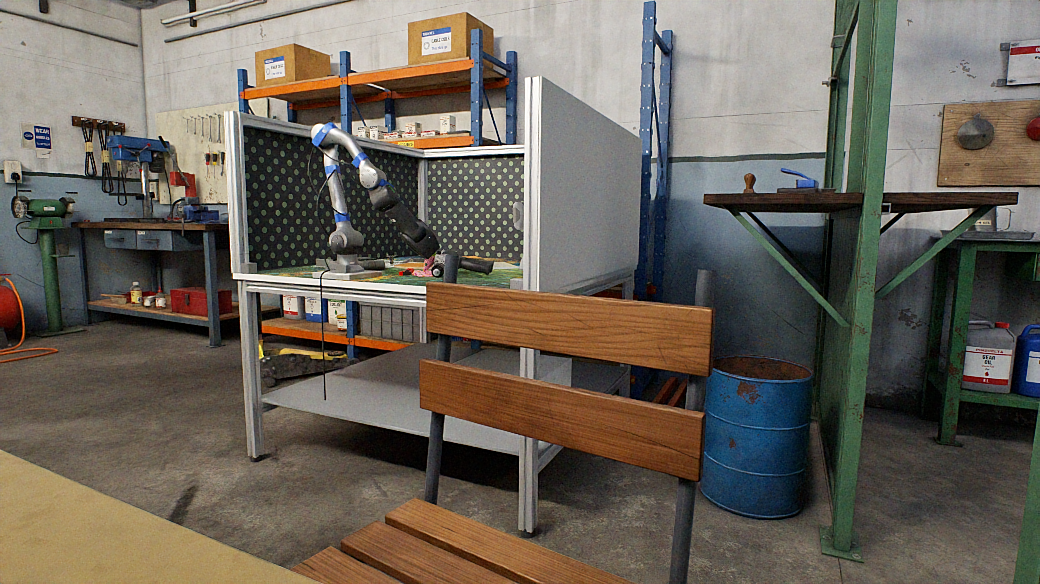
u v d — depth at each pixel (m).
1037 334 2.155
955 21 2.361
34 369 3.151
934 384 2.380
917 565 1.418
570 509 1.699
